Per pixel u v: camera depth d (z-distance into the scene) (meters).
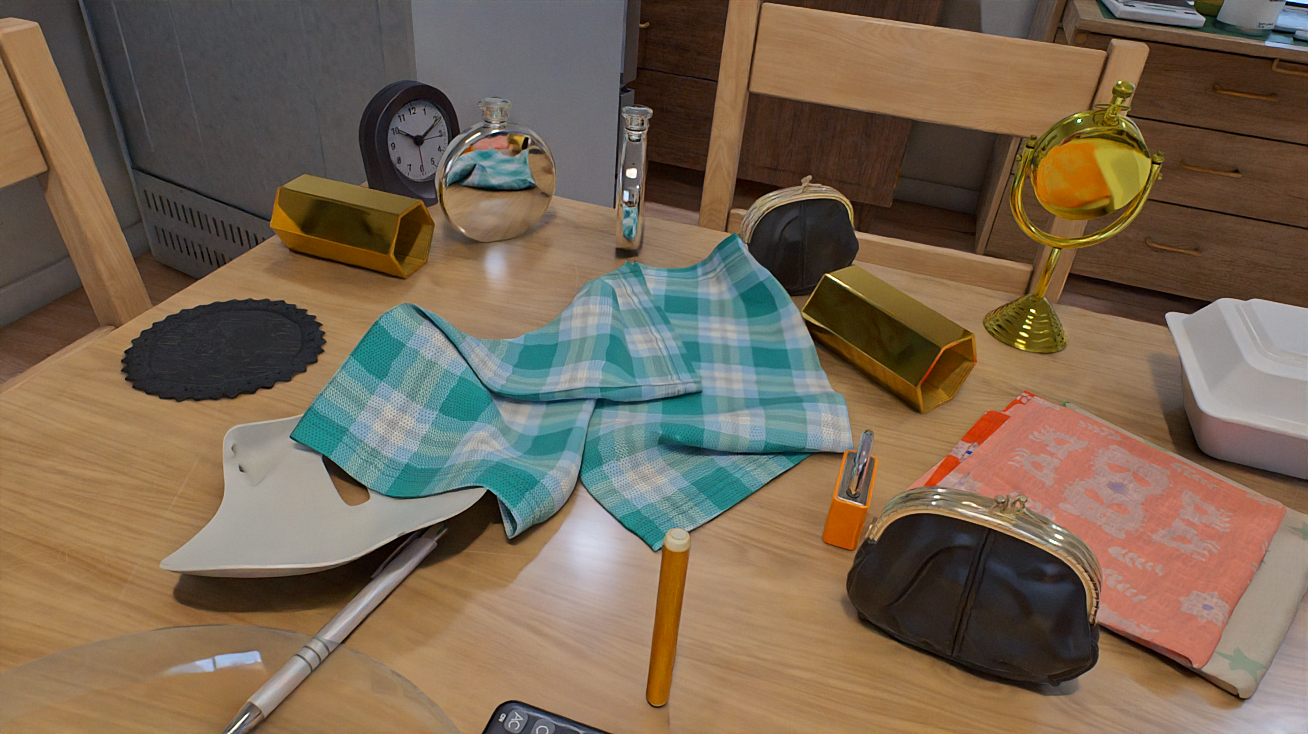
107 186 2.000
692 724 0.355
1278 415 0.481
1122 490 0.485
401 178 0.716
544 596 0.404
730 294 0.639
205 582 0.396
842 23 0.856
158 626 0.374
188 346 0.545
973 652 0.373
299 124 1.595
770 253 0.621
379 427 0.469
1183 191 2.079
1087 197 0.571
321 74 1.504
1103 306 2.276
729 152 0.940
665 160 2.492
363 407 0.469
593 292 0.578
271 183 1.722
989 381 0.583
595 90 1.864
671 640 0.333
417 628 0.384
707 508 0.457
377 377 0.478
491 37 1.506
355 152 1.555
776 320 0.612
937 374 0.567
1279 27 1.725
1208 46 1.657
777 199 0.607
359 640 0.376
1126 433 0.541
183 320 0.567
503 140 0.651
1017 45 0.822
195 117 1.741
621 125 2.015
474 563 0.417
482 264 0.665
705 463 0.486
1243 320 0.519
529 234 0.713
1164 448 0.535
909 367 0.528
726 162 0.946
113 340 0.546
